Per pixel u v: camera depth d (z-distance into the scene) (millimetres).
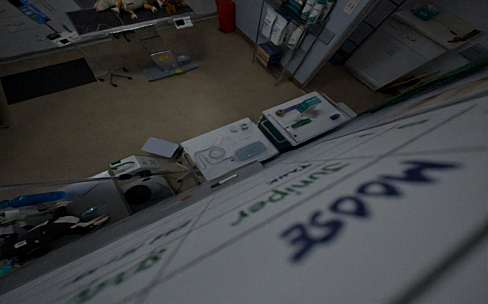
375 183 107
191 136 1913
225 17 2383
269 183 267
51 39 1395
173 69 2231
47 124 1869
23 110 1921
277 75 2375
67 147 1777
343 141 365
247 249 97
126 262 184
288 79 2357
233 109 2097
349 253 62
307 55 1818
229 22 2496
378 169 128
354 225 76
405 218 67
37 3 1752
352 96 2300
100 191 865
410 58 1763
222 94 2182
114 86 2132
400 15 1611
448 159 97
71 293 162
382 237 63
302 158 390
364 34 2176
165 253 155
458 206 61
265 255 84
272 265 74
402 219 67
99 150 1784
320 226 87
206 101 2122
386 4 1821
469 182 71
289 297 55
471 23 1452
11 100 1953
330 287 52
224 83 2259
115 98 2060
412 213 68
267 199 182
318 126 1004
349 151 237
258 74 2362
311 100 922
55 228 698
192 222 235
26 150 1738
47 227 692
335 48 1525
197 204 414
